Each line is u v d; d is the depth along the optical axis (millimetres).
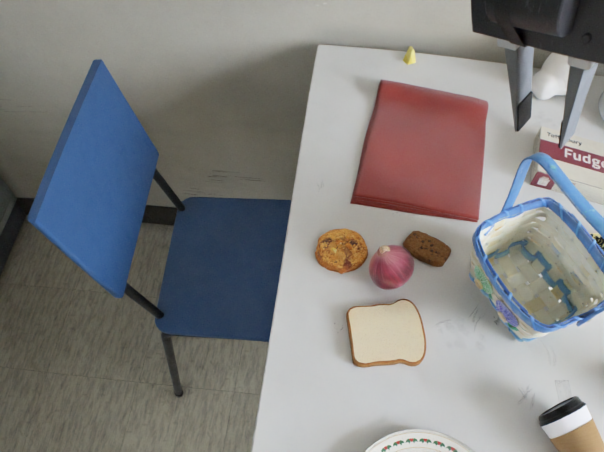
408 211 789
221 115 1208
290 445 640
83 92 771
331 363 686
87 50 1049
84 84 779
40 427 1396
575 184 783
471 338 702
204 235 1114
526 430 649
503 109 891
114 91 851
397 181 809
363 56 948
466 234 775
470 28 916
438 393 669
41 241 1656
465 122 865
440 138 850
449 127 861
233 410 1417
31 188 1559
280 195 1471
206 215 1137
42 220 679
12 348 1495
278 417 655
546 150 804
